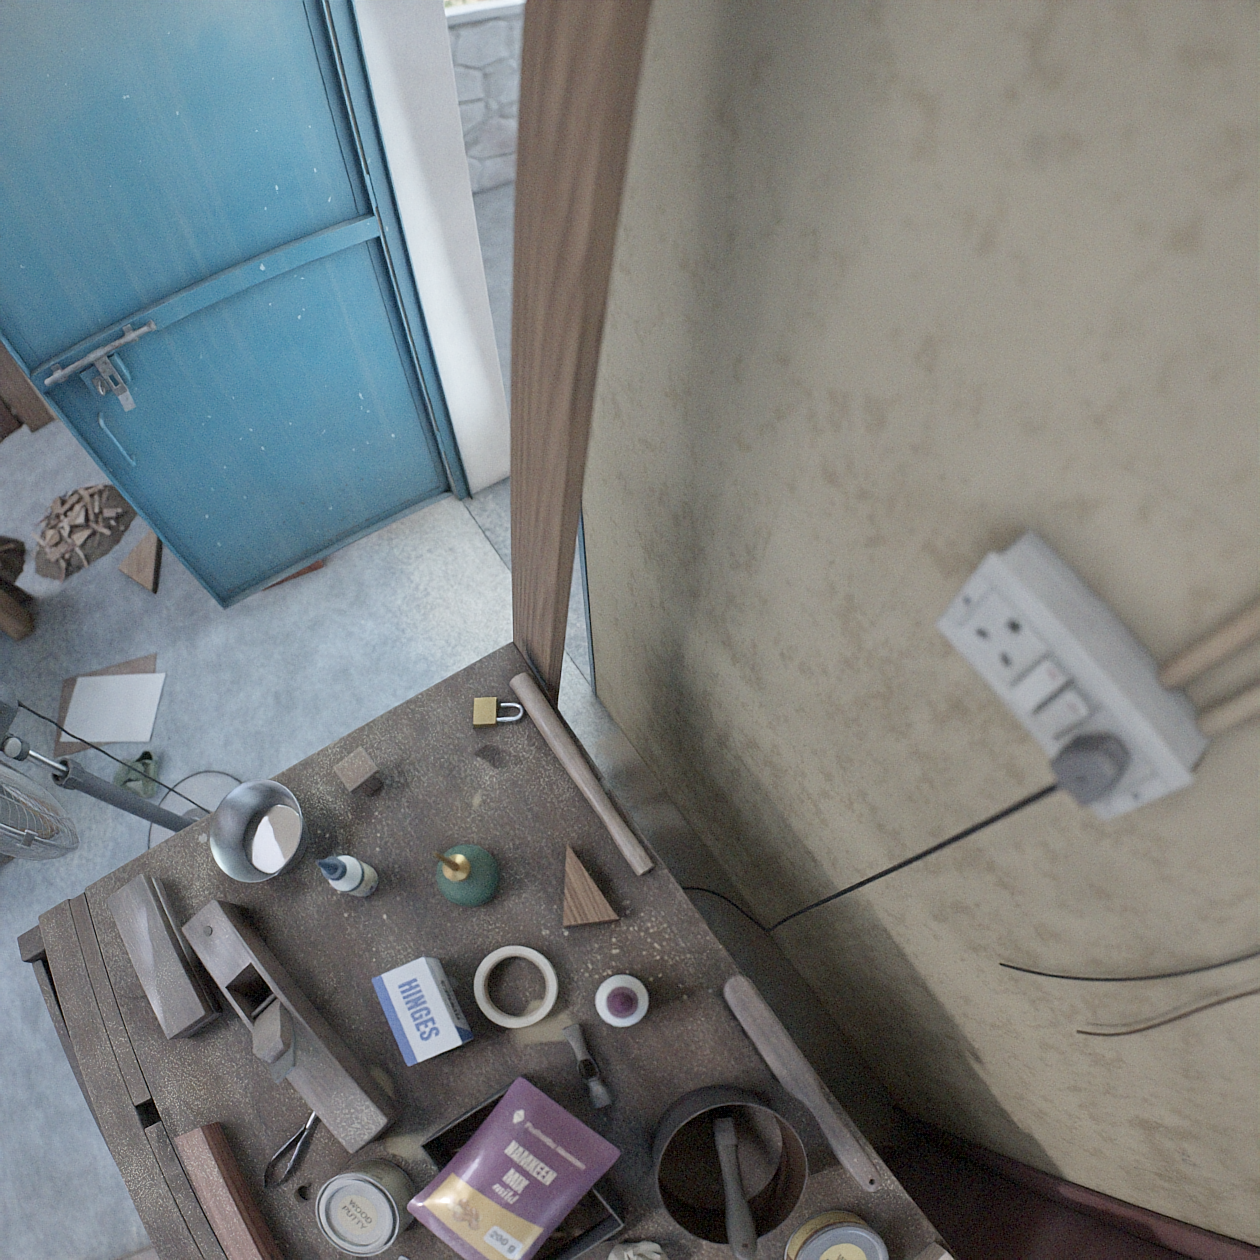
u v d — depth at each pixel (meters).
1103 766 0.316
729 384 0.576
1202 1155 0.416
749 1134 0.647
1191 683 0.308
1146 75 0.172
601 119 0.303
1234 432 0.227
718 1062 0.692
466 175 1.296
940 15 0.226
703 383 0.612
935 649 0.515
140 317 1.084
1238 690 0.280
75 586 2.032
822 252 0.396
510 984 0.738
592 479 1.008
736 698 0.955
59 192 0.817
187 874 0.785
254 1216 0.562
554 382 0.510
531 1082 0.680
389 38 0.950
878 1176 0.562
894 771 0.664
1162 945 0.401
